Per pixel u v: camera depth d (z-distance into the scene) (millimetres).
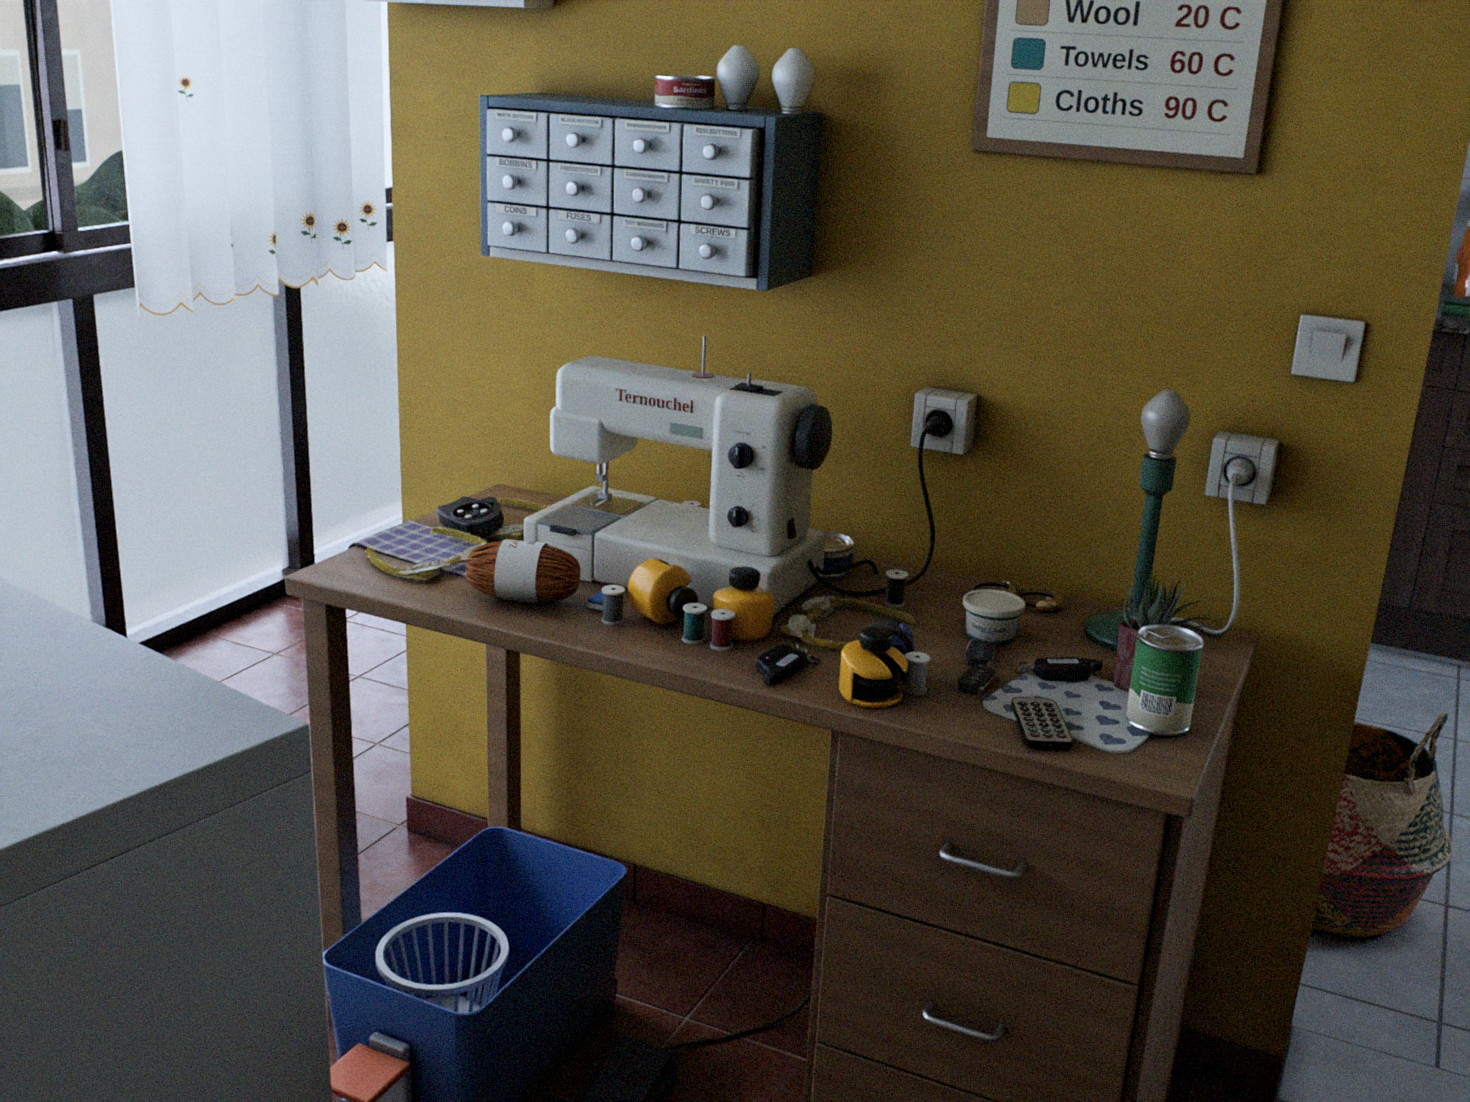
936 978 1819
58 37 3098
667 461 2427
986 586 2164
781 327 2271
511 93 2358
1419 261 1864
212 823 1293
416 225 2509
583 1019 2328
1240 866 2198
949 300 2144
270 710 1378
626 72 2261
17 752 1280
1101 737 1709
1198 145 1926
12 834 1155
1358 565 2002
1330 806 2113
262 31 3393
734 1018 2412
